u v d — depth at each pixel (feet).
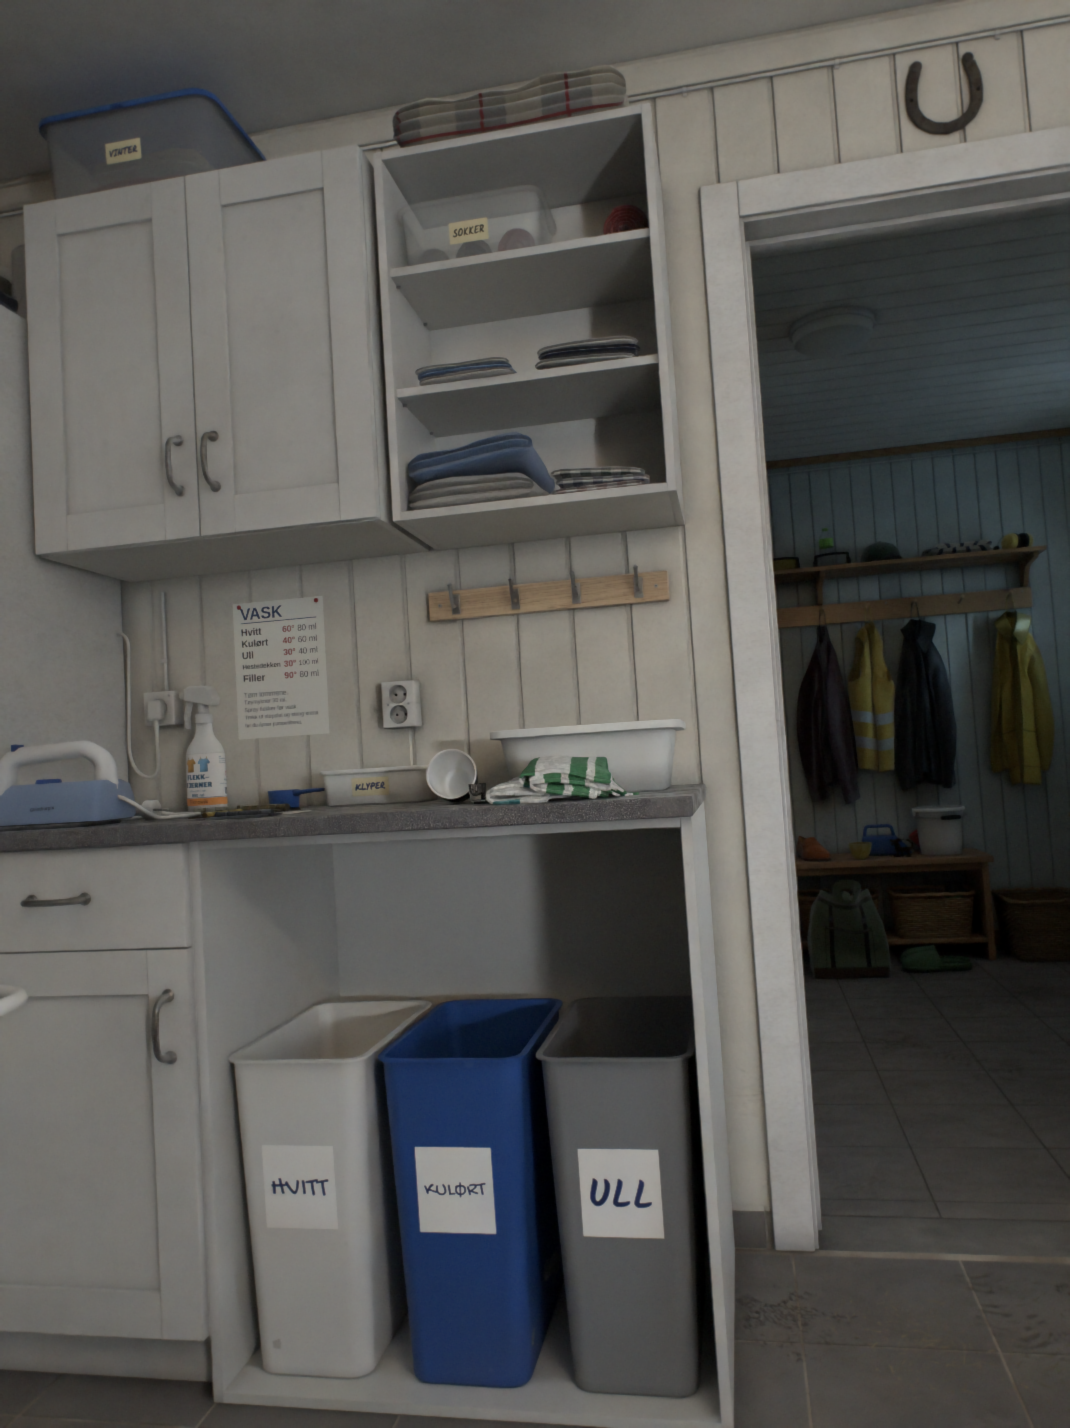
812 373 12.733
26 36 6.287
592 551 6.897
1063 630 15.603
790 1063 6.483
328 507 6.152
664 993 6.626
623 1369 4.992
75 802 5.583
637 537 6.842
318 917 6.791
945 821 14.899
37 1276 5.413
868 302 10.791
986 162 6.467
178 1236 5.239
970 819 15.754
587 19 6.433
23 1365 5.627
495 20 6.393
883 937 13.868
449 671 7.058
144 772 7.474
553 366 6.211
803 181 6.683
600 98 5.988
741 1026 6.588
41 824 5.618
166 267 6.424
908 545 16.088
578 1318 5.040
